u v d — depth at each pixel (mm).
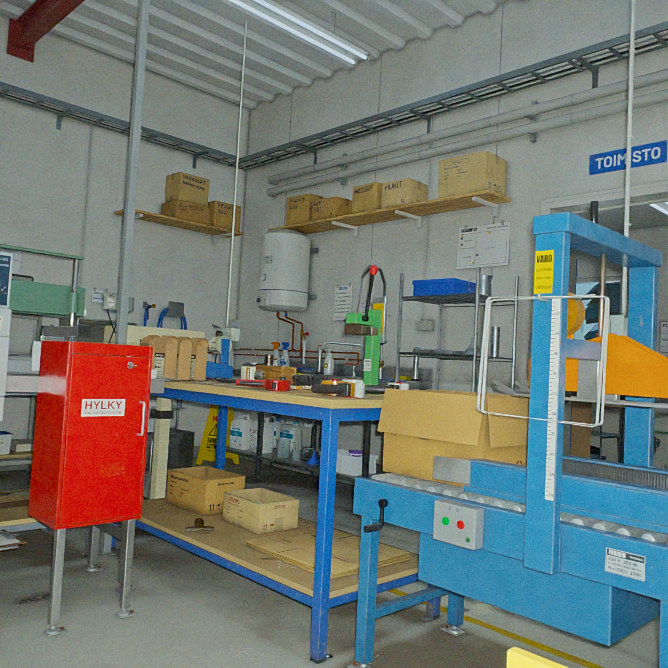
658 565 1460
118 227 5762
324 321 5704
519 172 4422
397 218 5094
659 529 1522
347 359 5389
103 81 5666
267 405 2405
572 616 1667
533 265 4294
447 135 4776
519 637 2418
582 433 5575
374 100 5466
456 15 4792
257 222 6518
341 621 2479
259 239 6473
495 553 1838
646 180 3811
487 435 1965
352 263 5508
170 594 2663
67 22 5238
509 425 2023
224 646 2210
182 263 6209
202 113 6363
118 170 5762
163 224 6025
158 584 2771
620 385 1782
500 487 1828
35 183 5270
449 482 2029
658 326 6749
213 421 5964
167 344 3090
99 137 5642
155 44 5529
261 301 5590
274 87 6162
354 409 2239
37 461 2381
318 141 5730
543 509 1618
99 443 2328
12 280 3072
